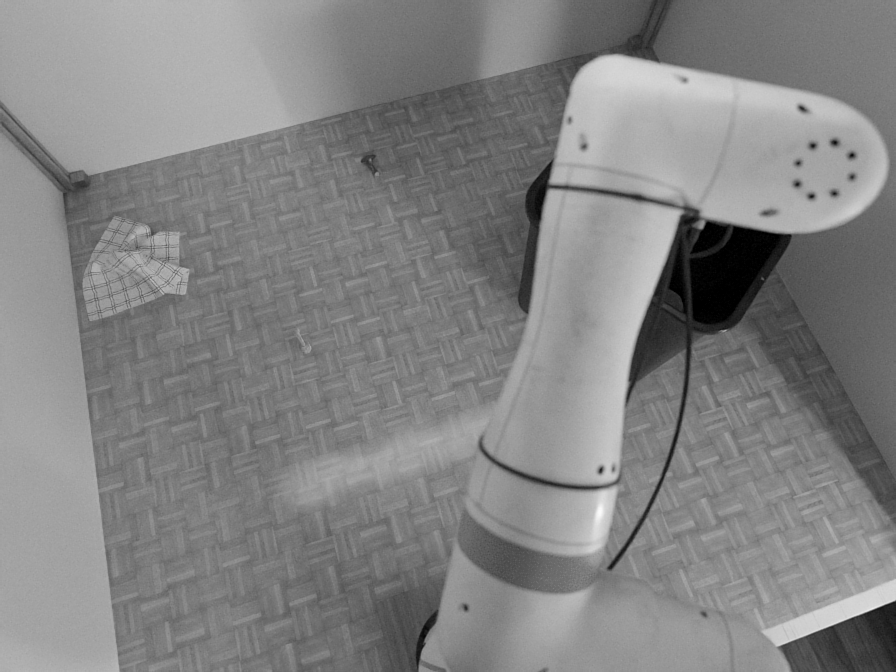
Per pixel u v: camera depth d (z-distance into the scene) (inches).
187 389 48.68
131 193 54.96
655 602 20.60
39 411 41.24
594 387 18.78
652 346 40.84
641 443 47.73
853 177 17.09
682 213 19.72
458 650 20.21
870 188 17.27
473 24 53.54
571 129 18.63
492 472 19.67
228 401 48.39
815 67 43.27
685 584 44.17
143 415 47.88
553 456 18.72
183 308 51.12
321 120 58.13
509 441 19.40
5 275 41.96
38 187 50.49
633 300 18.60
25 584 34.85
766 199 17.84
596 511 19.19
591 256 18.13
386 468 46.74
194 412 48.03
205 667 41.82
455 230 54.15
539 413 18.96
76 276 52.00
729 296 39.20
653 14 58.05
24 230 46.23
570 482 18.72
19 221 45.89
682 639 20.08
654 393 49.17
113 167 55.52
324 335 50.47
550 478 18.71
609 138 17.66
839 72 41.48
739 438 47.99
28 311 43.50
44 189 51.45
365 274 52.49
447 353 50.09
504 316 51.33
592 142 17.93
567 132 18.82
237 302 51.39
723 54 52.06
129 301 51.11
